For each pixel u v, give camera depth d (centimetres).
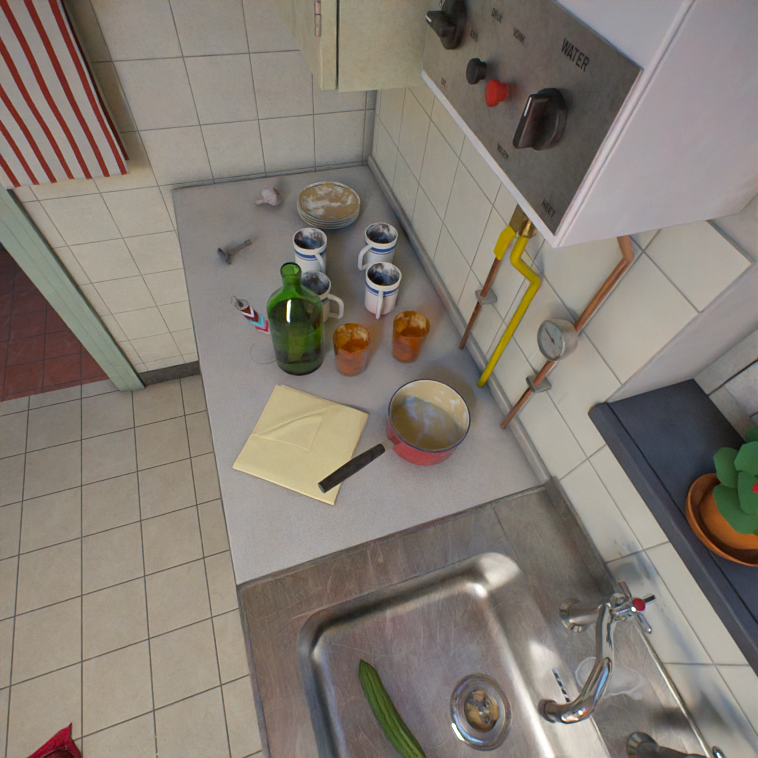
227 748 129.6
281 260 110.4
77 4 87.3
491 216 80.8
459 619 86.3
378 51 50.4
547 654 72.7
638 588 67.0
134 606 146.8
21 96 88.9
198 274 105.8
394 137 113.8
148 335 167.4
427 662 82.1
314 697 71.3
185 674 138.2
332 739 74.0
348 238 116.5
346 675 80.1
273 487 80.0
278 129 119.5
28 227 117.9
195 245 110.9
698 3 23.6
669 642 63.5
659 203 37.0
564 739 72.9
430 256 109.9
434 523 78.3
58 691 133.6
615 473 65.9
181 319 165.9
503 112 39.2
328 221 113.3
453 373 96.2
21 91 88.2
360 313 103.2
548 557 77.2
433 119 92.6
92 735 128.8
